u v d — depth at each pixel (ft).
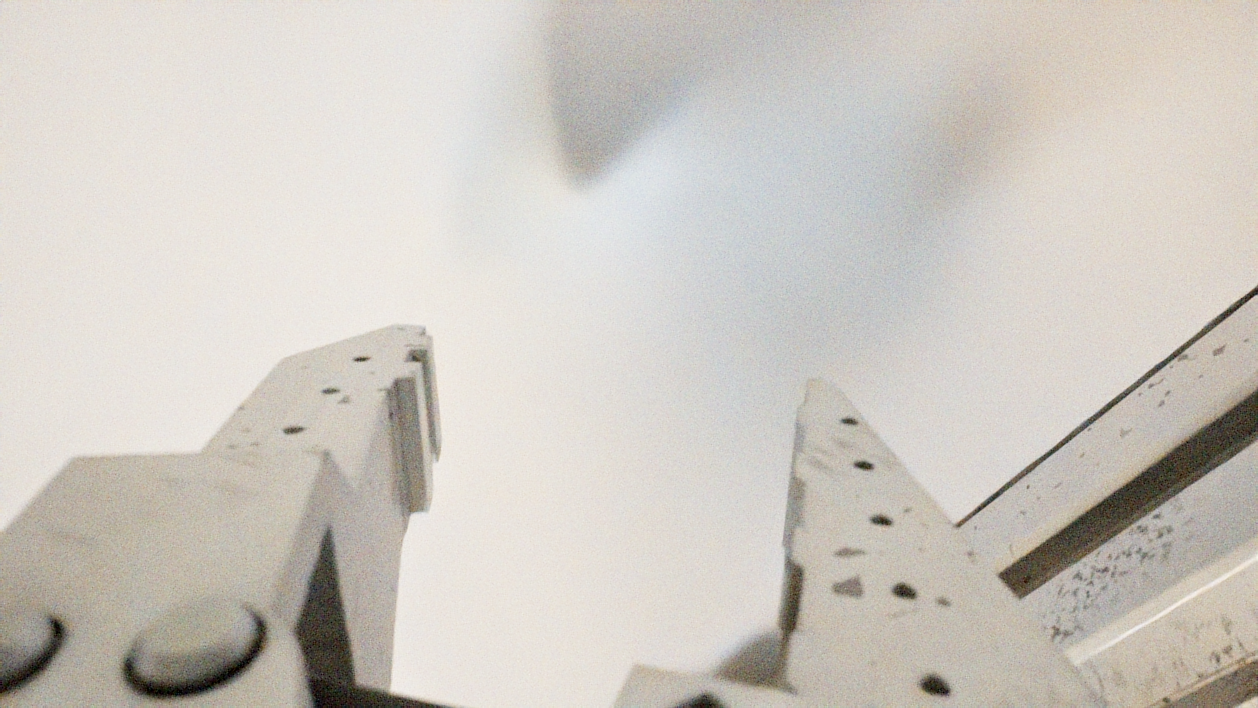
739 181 0.442
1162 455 0.421
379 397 0.303
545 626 0.687
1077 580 0.422
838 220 0.443
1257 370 0.391
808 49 0.398
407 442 0.334
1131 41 0.370
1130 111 0.386
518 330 0.524
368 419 0.286
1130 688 0.405
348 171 0.485
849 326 0.477
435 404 0.371
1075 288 0.438
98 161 0.516
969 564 0.226
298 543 0.172
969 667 0.189
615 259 0.482
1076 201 0.413
